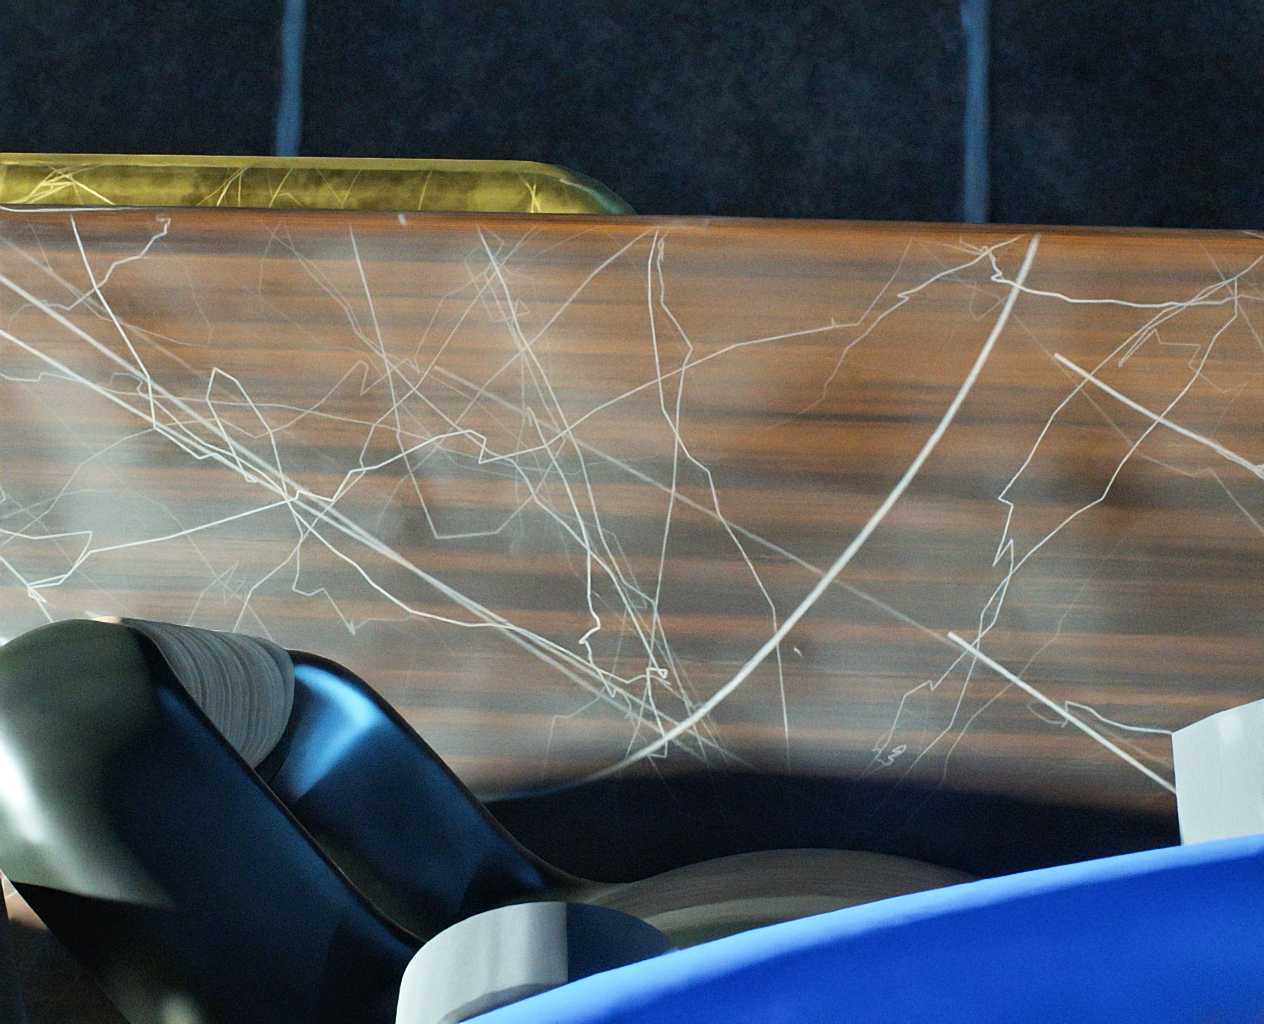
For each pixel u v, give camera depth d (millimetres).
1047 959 77
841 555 272
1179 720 267
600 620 273
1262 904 81
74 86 1193
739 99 1164
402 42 1180
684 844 271
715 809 271
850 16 1161
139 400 280
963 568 270
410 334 277
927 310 272
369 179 387
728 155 1163
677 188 1164
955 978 75
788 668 271
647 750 272
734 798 271
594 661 273
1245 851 83
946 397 272
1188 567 268
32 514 280
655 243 276
